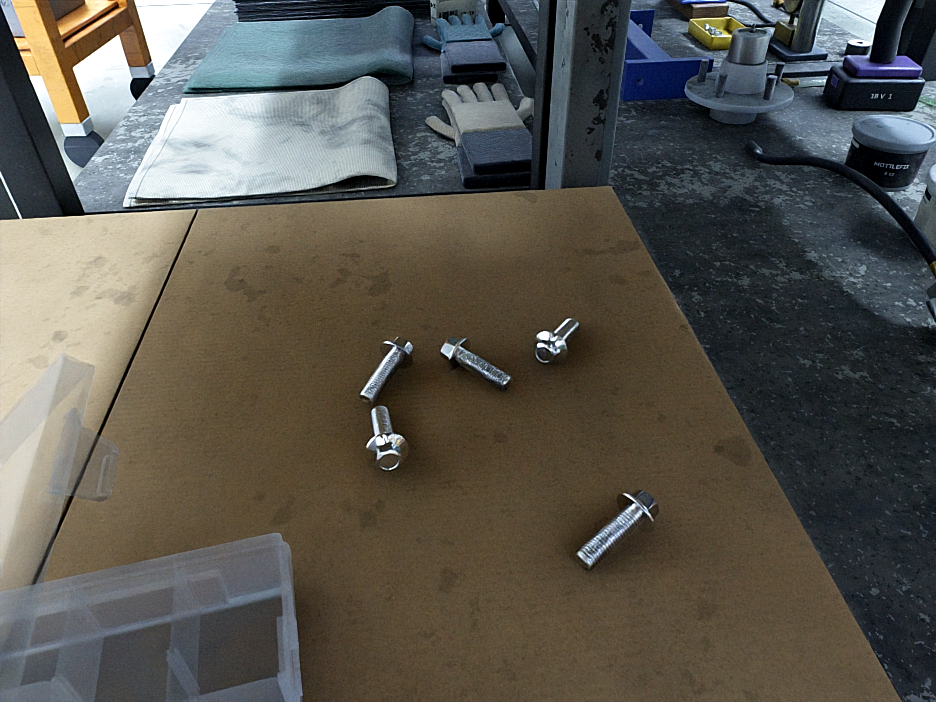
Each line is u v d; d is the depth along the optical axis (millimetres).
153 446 428
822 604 338
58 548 371
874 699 303
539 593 346
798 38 1257
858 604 436
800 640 324
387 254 597
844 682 309
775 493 391
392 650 324
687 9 1496
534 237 615
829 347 632
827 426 556
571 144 678
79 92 1221
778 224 807
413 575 355
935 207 727
